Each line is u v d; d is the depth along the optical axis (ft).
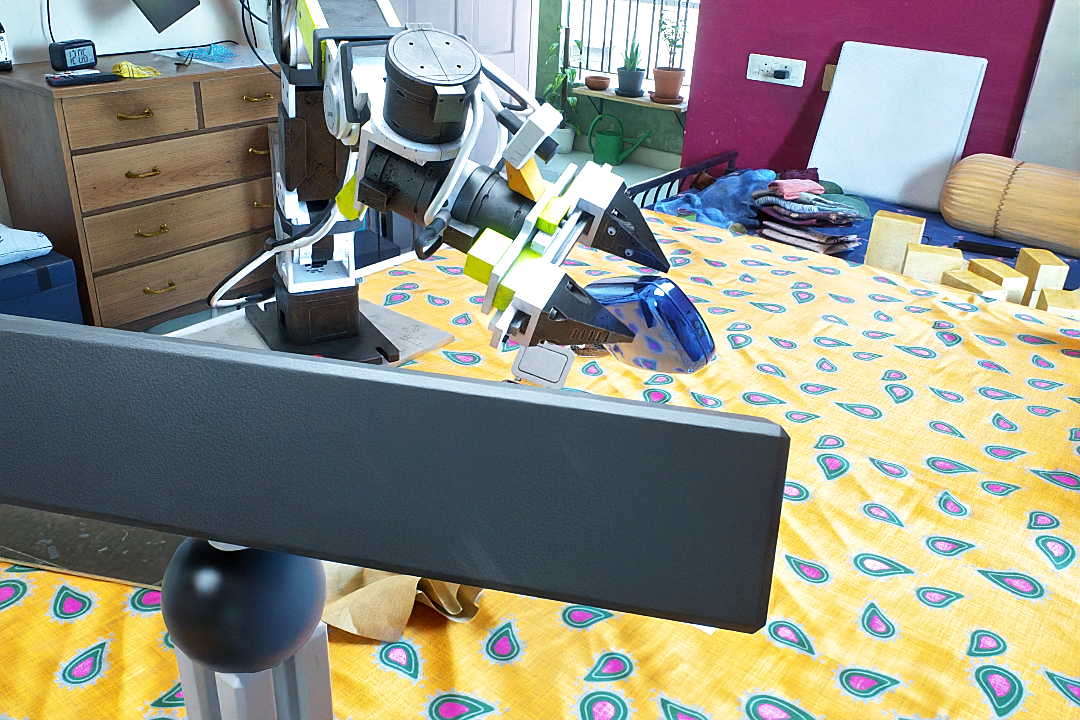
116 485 0.434
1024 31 8.893
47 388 0.441
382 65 2.100
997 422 3.305
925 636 2.280
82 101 7.952
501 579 0.404
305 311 3.399
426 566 0.409
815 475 2.929
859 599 2.396
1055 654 2.241
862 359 3.736
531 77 13.277
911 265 6.555
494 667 2.122
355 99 2.053
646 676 2.118
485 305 2.009
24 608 2.219
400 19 10.821
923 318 4.164
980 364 3.746
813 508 2.762
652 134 16.592
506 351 3.646
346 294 3.454
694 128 11.448
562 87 16.980
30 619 2.186
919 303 4.330
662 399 3.344
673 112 16.182
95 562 2.361
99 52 9.337
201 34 10.178
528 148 1.956
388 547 0.412
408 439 0.412
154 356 0.432
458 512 0.408
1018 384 3.594
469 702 2.024
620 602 0.396
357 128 2.224
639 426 0.396
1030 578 2.505
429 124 1.923
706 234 5.127
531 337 1.968
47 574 2.333
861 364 3.692
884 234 7.289
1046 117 8.894
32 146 8.281
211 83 8.897
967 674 2.168
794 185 8.051
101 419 0.436
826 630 2.284
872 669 2.170
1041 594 2.446
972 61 9.168
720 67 10.966
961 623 2.329
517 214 2.046
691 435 0.392
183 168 8.942
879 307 4.260
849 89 9.877
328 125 2.300
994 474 2.984
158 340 0.437
